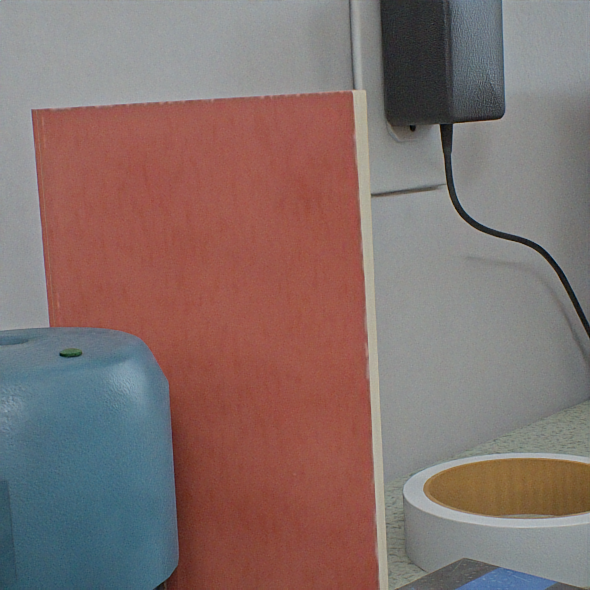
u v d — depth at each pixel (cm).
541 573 44.9
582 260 74.7
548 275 71.9
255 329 41.1
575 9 72.4
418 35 56.6
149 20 48.8
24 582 31.4
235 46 52.3
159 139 40.7
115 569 32.5
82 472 31.6
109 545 32.3
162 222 41.1
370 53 58.1
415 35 56.7
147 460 33.2
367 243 40.6
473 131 65.5
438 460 64.9
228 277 40.9
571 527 44.7
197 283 41.2
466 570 42.3
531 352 71.0
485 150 66.4
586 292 75.2
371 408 41.0
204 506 42.4
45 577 31.5
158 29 49.2
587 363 75.8
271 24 53.9
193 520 42.5
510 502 53.4
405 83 57.4
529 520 45.4
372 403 41.1
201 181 40.5
